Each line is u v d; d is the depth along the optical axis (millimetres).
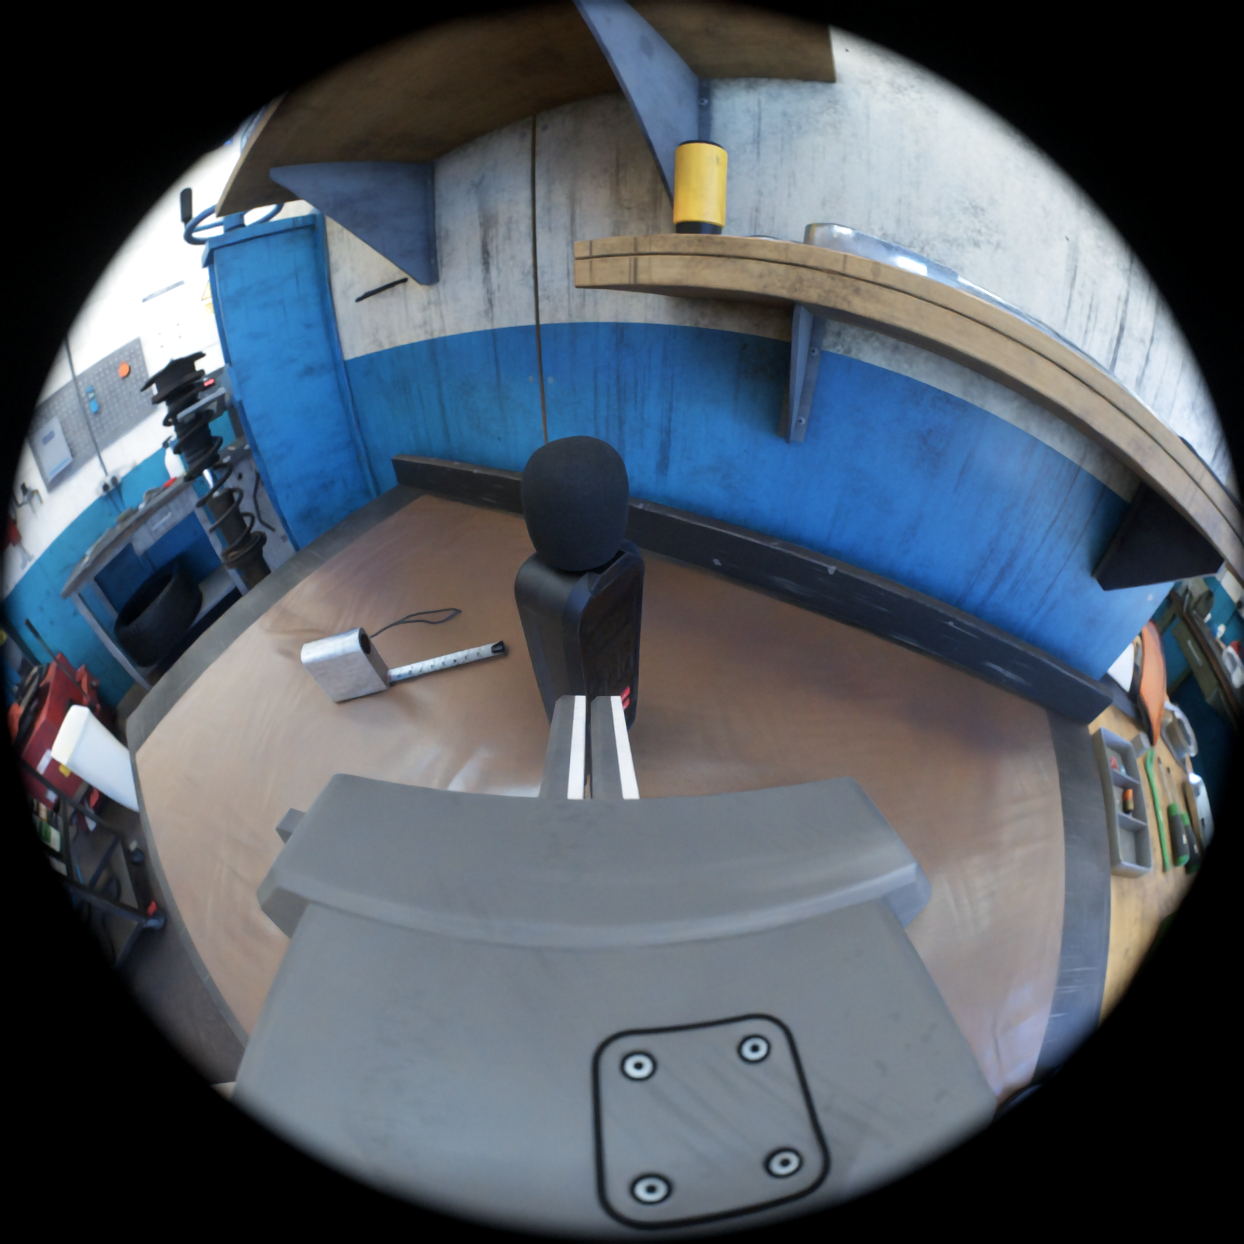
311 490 563
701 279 139
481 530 438
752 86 86
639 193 198
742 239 116
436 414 476
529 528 124
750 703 275
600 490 111
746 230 194
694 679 291
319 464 557
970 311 86
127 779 616
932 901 154
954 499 250
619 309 288
